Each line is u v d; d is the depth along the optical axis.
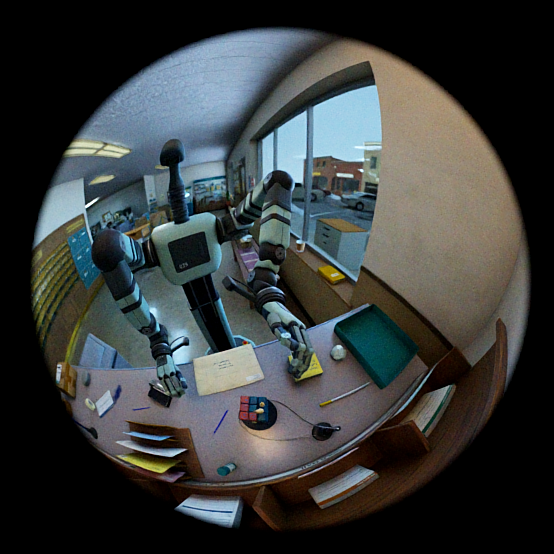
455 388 0.156
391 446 0.145
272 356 0.502
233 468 0.168
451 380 0.203
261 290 0.311
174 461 0.131
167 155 0.282
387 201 0.612
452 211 0.306
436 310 0.466
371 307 0.655
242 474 0.167
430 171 0.327
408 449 0.097
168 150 0.267
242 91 1.009
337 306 1.248
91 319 1.362
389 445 0.152
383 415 0.275
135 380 0.327
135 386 0.307
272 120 1.496
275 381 0.427
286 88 0.827
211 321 0.949
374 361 0.455
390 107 0.284
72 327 0.853
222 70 0.432
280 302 0.307
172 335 1.552
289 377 0.438
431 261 0.470
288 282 2.204
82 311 1.309
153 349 0.300
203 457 0.190
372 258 0.818
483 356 0.107
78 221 1.109
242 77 0.661
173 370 0.276
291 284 2.114
